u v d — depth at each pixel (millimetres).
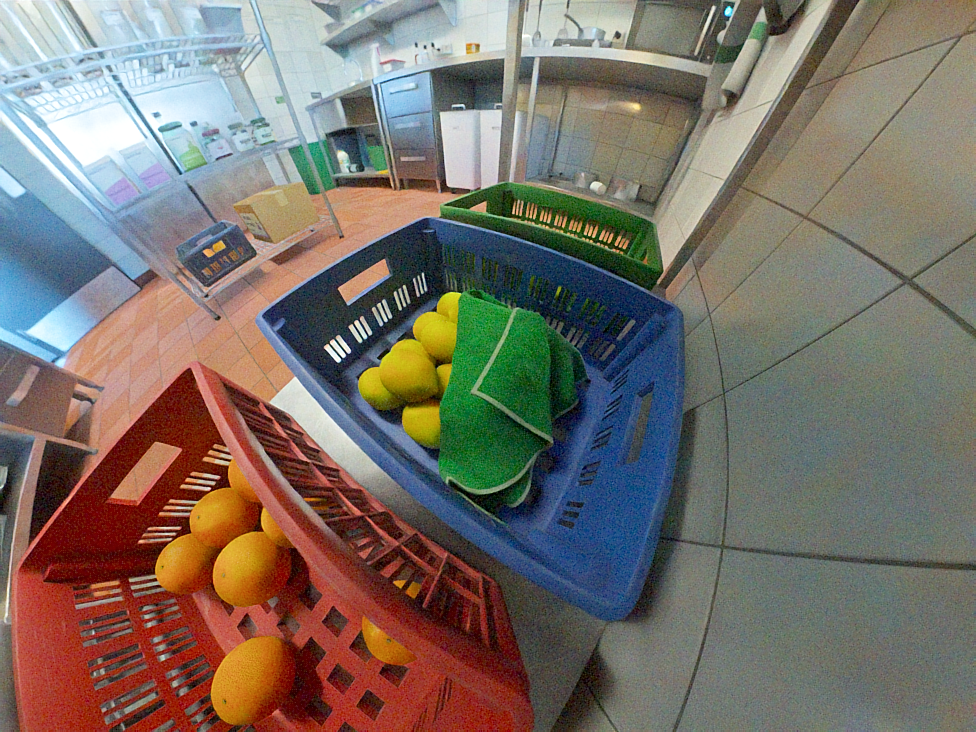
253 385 540
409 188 1722
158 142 620
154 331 710
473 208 1314
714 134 443
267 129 531
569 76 800
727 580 100
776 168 176
